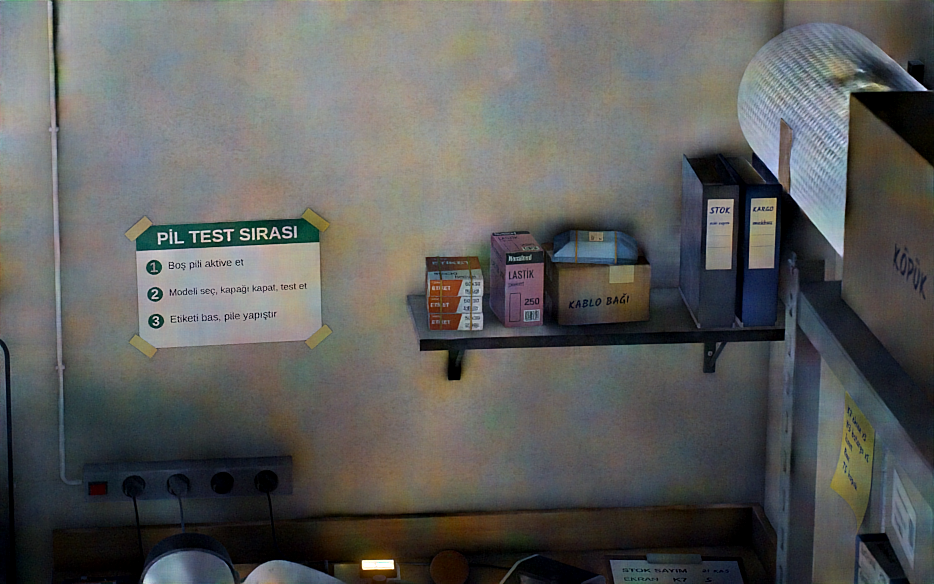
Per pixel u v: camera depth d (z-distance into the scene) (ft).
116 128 13.086
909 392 7.011
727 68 13.332
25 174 13.098
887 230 7.255
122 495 13.439
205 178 13.198
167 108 13.087
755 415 13.828
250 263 13.329
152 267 13.281
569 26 13.192
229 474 13.531
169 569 9.007
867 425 11.881
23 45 12.932
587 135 13.347
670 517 13.825
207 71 13.060
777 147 10.118
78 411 13.441
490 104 13.253
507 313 12.968
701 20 13.254
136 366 13.412
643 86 13.311
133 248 13.252
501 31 13.162
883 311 7.323
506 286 12.931
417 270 13.437
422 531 13.702
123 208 13.194
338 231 13.340
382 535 13.685
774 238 12.922
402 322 13.499
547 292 13.233
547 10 13.159
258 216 13.277
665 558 13.662
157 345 13.388
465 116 13.255
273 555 13.650
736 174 13.031
